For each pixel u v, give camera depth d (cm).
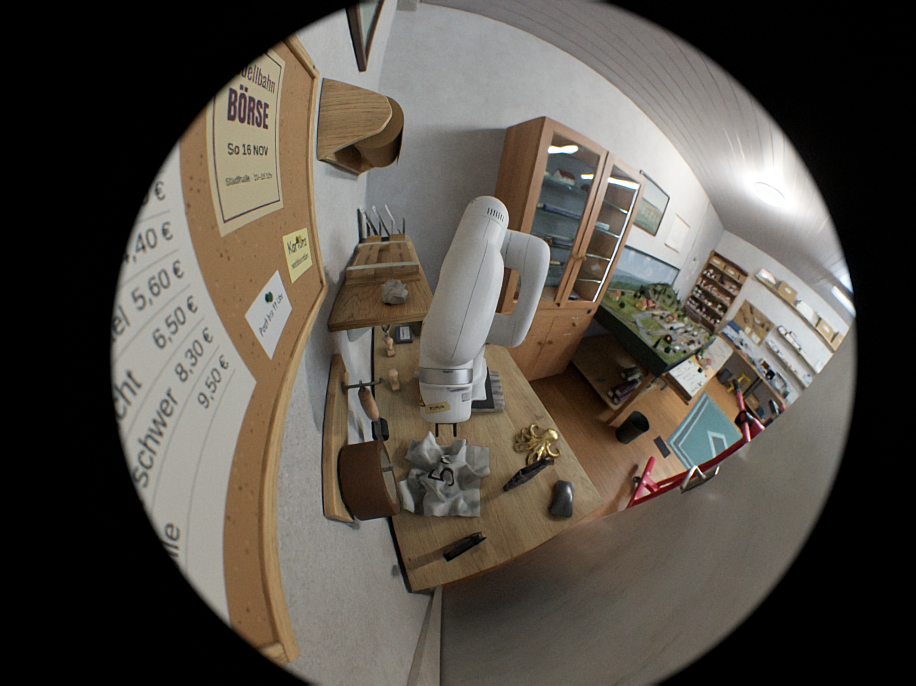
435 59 42.0
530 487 51.7
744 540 9.3
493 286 24.3
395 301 36.6
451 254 24.0
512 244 37.4
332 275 34.1
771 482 12.2
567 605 25.3
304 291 19.5
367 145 22.7
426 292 42.1
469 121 74.1
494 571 80.0
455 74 51.4
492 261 24.2
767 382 167.3
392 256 48.1
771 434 20.7
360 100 14.3
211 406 5.3
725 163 68.5
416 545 36.4
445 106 64.5
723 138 45.0
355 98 13.8
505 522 43.8
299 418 17.0
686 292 306.9
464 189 102.3
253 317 9.9
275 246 12.3
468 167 93.6
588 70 53.3
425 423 62.0
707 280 288.6
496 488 50.5
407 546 35.7
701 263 261.8
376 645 8.1
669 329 163.7
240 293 8.4
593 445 156.8
